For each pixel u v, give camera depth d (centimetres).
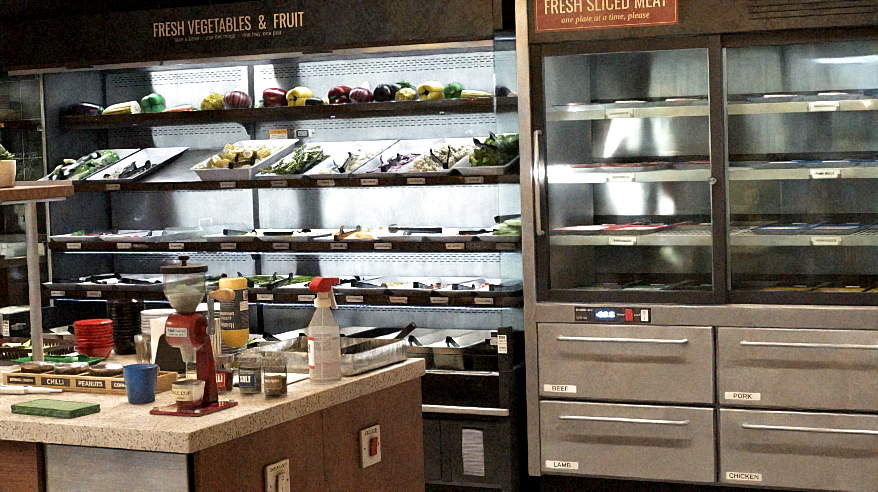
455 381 615.7
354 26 628.7
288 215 733.0
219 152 709.4
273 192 735.6
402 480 373.7
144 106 726.0
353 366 358.1
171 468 299.7
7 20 814.2
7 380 355.5
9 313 715.7
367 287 656.6
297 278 705.5
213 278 754.1
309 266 730.1
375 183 652.5
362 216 715.8
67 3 756.5
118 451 305.0
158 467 301.0
